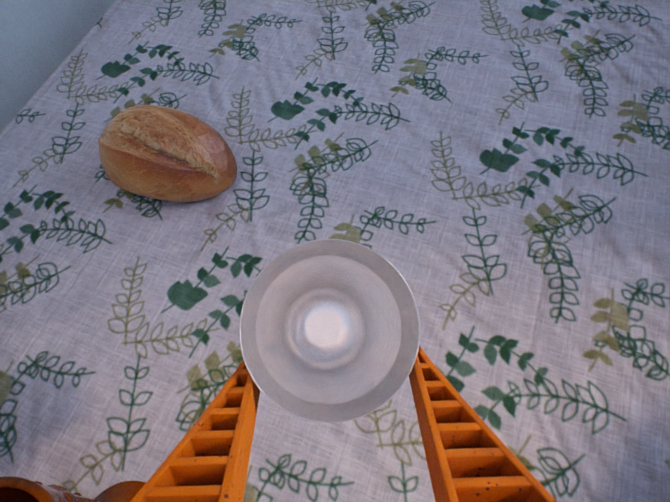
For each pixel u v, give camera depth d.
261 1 0.642
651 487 0.340
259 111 0.545
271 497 0.356
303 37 0.600
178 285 0.447
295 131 0.526
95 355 0.420
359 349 0.225
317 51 0.586
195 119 0.458
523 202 0.460
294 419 0.381
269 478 0.362
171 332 0.425
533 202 0.459
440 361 0.394
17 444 0.389
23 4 0.769
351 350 0.229
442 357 0.395
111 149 0.439
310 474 0.361
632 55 0.541
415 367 0.174
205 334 0.422
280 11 0.628
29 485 0.235
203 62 0.593
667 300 0.403
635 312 0.401
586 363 0.384
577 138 0.491
